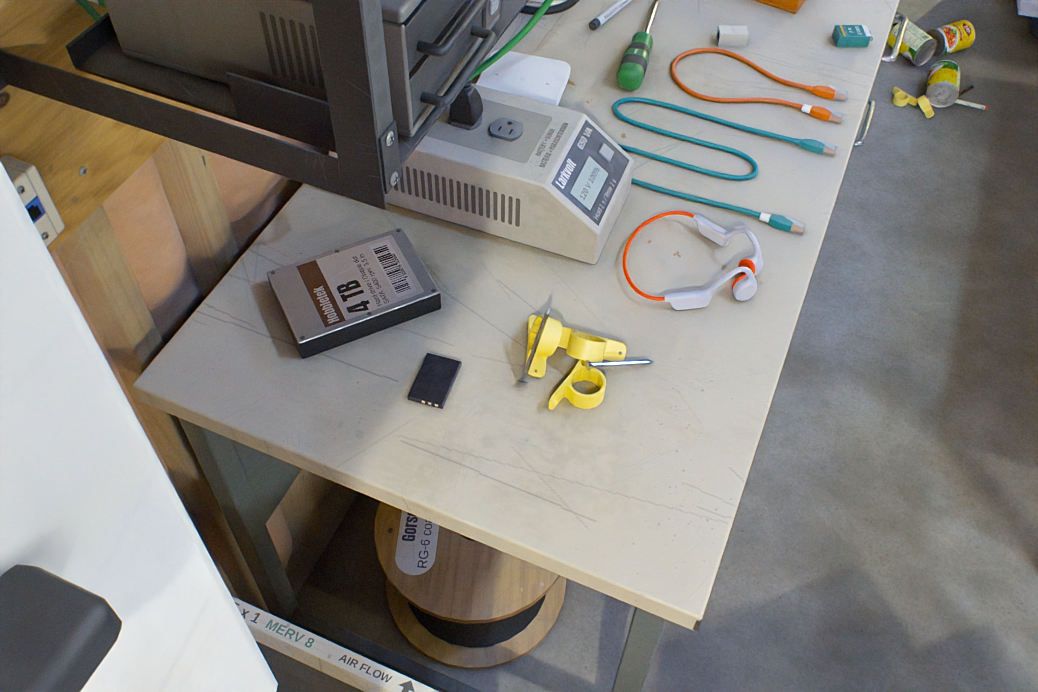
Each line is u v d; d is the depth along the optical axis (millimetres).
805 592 1579
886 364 1883
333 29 503
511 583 1366
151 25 624
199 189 950
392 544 1400
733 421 878
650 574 782
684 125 1144
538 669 1489
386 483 829
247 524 1115
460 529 822
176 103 844
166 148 906
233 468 1037
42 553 138
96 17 700
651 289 978
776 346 935
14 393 122
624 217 1043
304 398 883
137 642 172
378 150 559
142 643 174
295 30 579
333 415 872
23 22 663
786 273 996
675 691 1473
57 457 134
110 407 142
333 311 916
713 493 830
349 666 864
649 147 1117
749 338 940
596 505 820
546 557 792
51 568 141
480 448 854
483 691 1466
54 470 135
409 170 994
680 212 1029
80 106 649
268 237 1012
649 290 977
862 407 1816
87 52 659
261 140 596
